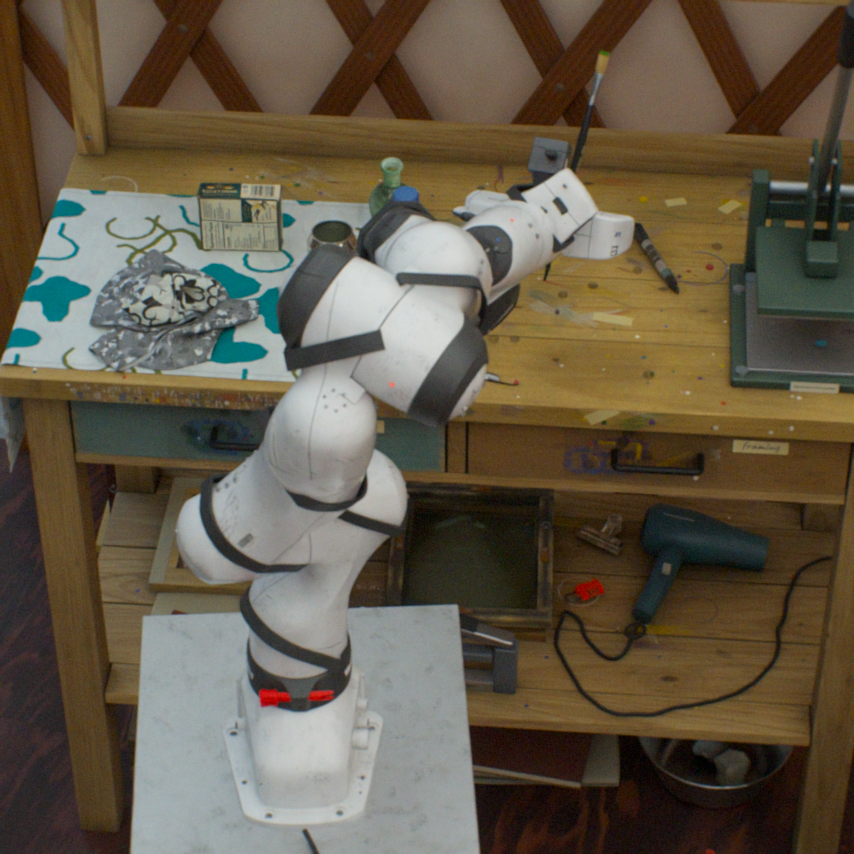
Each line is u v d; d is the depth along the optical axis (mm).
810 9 3539
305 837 2767
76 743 3642
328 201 3469
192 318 3247
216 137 3549
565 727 3536
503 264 2717
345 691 2814
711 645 3644
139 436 3250
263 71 3933
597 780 3822
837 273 3145
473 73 3821
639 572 3764
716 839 3751
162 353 3185
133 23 3933
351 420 2420
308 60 3898
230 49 3922
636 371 3178
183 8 3849
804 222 3219
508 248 2717
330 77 3906
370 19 3786
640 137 3487
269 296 3299
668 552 3722
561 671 3604
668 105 3734
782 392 3145
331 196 3479
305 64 3904
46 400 3224
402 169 3530
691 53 3665
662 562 3712
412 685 2960
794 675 3597
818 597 3722
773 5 3559
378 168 3532
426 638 3020
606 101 3771
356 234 3407
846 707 3457
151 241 3395
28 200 4096
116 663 3621
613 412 3123
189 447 3255
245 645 3011
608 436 3182
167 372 3176
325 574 2702
